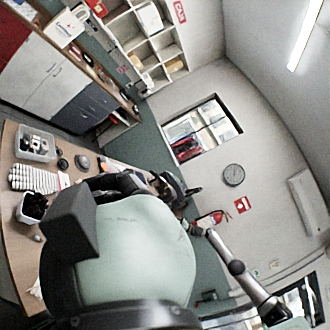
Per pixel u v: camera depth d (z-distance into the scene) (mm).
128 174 131
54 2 793
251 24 1175
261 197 1706
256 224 1664
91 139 2563
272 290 1367
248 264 1584
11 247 265
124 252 52
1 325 374
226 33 1738
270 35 1051
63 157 610
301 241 1386
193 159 2109
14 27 601
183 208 2030
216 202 1898
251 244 1632
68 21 818
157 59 1794
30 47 817
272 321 356
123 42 1522
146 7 1041
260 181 1747
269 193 1677
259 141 1833
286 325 280
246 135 1910
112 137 2624
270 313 394
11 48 722
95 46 1444
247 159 1855
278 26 875
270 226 1592
